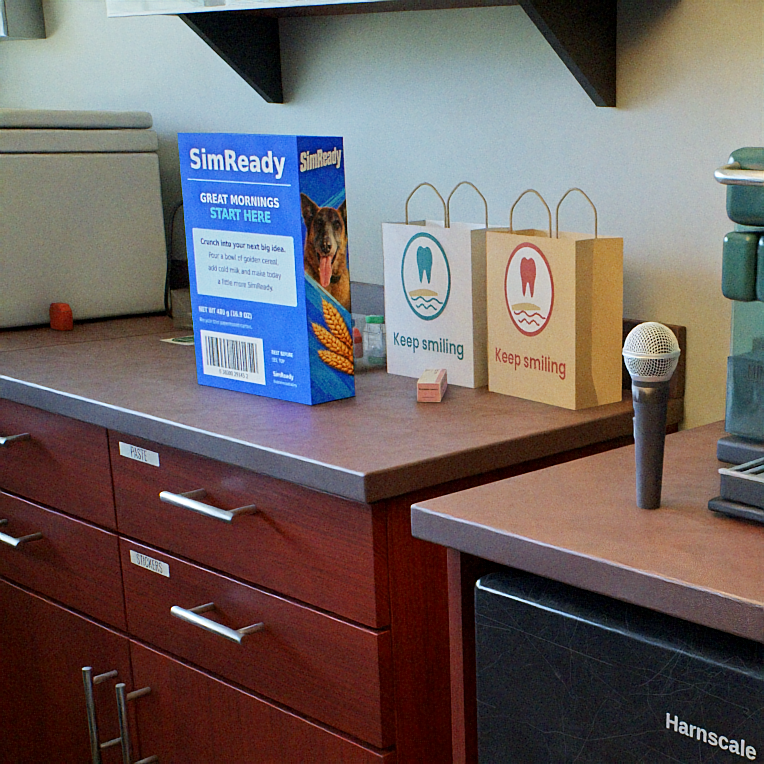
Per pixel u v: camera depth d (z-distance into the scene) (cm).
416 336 172.6
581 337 156.0
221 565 150.0
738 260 109.6
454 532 114.6
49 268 207.0
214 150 155.8
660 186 161.5
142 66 225.4
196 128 219.4
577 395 156.9
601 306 158.0
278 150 149.8
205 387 166.0
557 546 107.0
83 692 179.0
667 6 155.3
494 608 117.1
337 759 143.5
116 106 233.0
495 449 140.8
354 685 138.6
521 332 160.5
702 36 153.1
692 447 140.1
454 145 182.3
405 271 171.2
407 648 137.6
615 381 161.2
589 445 153.2
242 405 156.1
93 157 209.2
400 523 133.5
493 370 166.0
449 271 166.6
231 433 142.3
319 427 145.8
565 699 113.8
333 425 146.9
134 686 169.4
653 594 101.3
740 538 109.7
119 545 164.5
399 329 174.4
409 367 175.0
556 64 167.8
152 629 163.2
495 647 118.2
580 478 127.1
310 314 153.9
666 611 100.8
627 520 114.0
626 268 167.6
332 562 136.4
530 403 160.3
